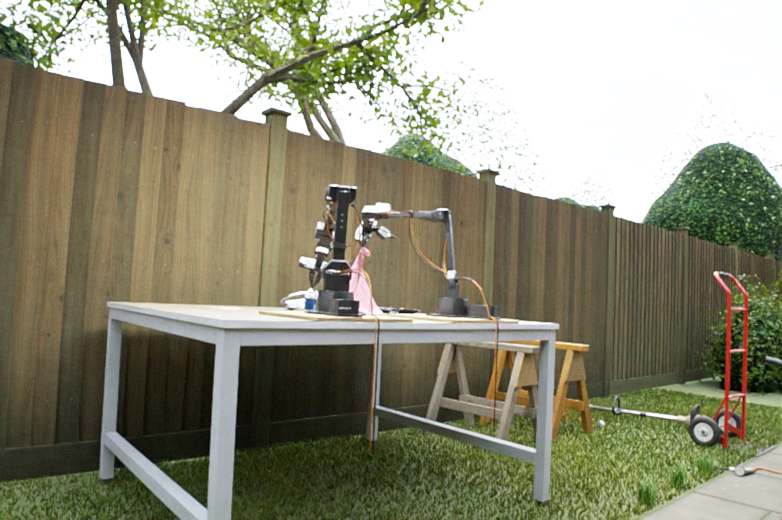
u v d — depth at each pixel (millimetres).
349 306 1790
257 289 3064
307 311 1902
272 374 3126
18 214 2334
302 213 3267
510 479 2706
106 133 2579
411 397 3782
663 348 6311
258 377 3035
